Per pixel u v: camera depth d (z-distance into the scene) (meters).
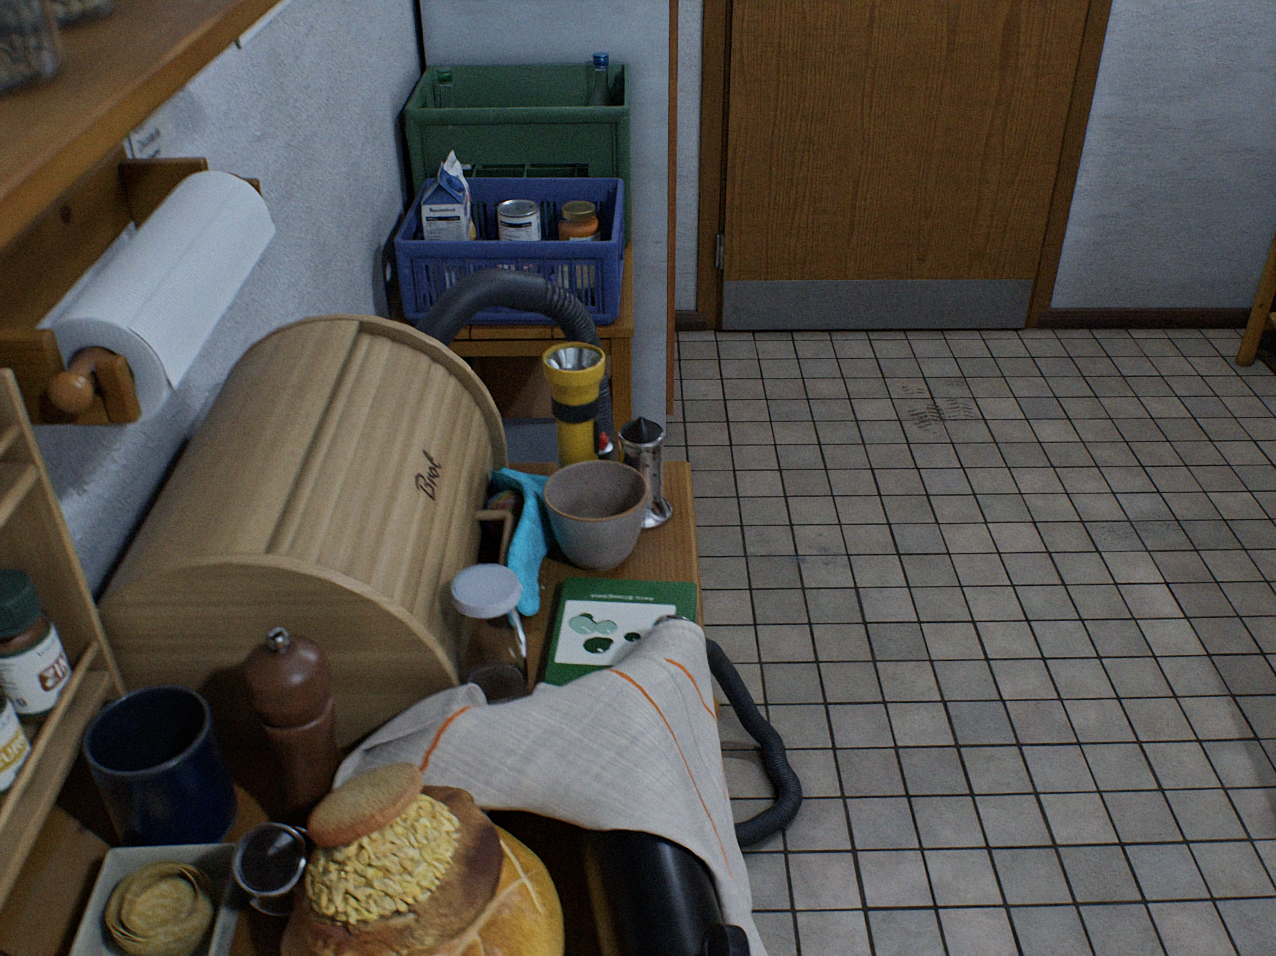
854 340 3.197
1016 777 1.913
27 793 0.685
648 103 2.330
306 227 1.487
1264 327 3.011
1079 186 3.026
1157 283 3.188
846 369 3.062
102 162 0.878
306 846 0.688
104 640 0.761
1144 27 2.793
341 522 0.816
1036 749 1.963
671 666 0.816
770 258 3.108
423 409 0.982
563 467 1.048
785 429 2.816
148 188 0.915
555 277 1.872
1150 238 3.111
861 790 1.894
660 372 2.685
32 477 0.674
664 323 2.614
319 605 0.762
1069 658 2.149
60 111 0.466
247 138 1.256
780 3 2.733
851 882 1.747
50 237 0.796
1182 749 1.959
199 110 1.114
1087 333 3.230
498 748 0.727
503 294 1.223
